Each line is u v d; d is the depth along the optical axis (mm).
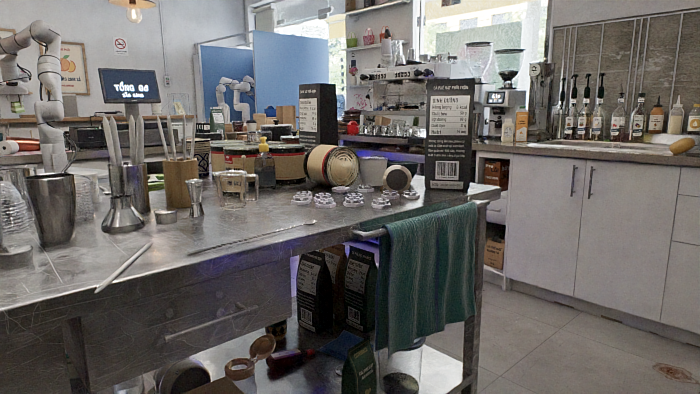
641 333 2242
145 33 5237
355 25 4525
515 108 3083
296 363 1580
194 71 5660
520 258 2657
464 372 1519
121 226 917
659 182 2083
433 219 1081
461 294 1197
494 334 2244
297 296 1829
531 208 2563
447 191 1333
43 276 685
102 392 1428
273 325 1791
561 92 2911
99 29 4916
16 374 617
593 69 2958
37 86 4613
